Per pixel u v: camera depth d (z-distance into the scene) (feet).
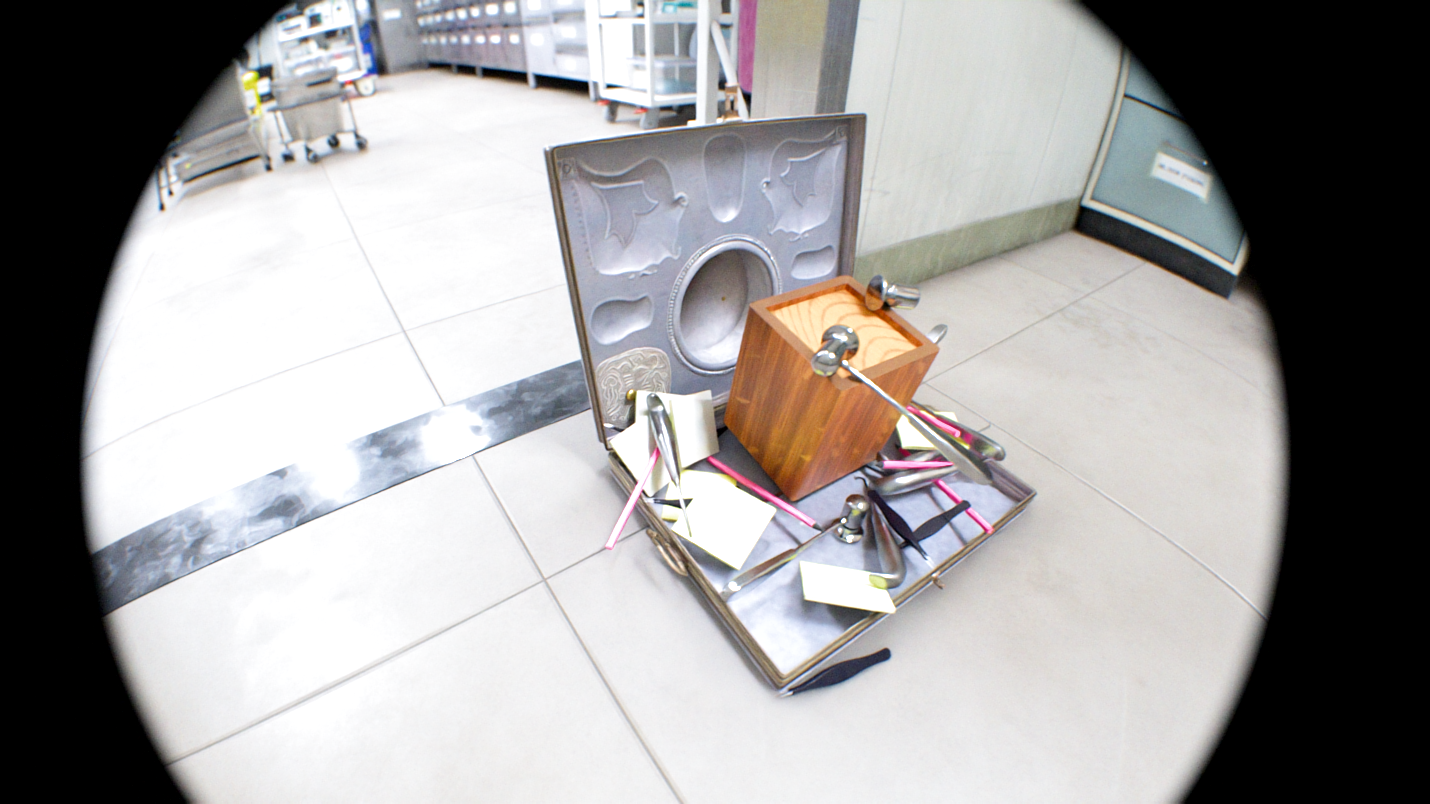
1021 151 3.156
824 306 1.714
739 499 1.737
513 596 1.625
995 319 2.998
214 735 1.245
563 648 1.500
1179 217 3.500
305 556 1.717
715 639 1.525
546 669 1.452
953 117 2.592
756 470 2.023
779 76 2.141
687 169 1.657
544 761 1.271
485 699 1.384
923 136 2.548
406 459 2.073
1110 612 1.563
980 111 2.689
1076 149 3.586
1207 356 2.803
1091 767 1.220
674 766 1.268
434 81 13.592
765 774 1.254
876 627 1.552
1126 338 2.900
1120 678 1.397
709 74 2.992
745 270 2.168
